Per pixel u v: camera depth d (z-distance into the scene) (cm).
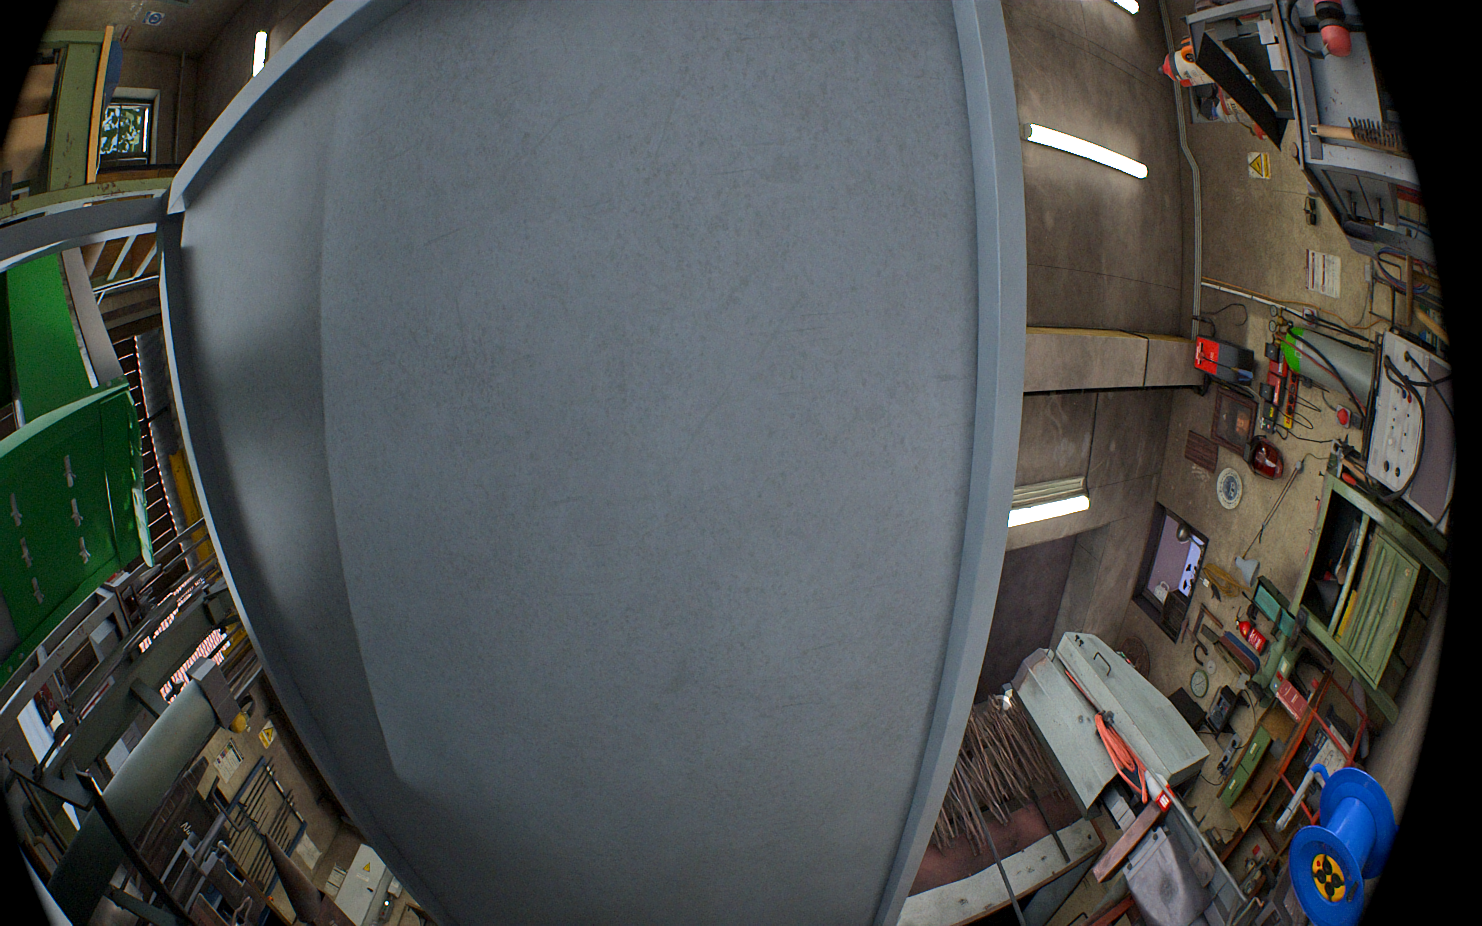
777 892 70.8
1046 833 144.4
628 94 33.7
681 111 34.3
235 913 46.4
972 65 29.9
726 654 51.3
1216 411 166.6
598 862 67.1
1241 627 135.2
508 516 45.9
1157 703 98.0
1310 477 82.7
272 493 45.4
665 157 35.6
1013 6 148.0
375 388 41.4
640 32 31.8
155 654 60.9
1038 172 178.1
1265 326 112.8
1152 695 102.2
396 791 64.6
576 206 36.7
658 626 50.0
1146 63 140.7
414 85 31.8
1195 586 190.0
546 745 56.9
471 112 33.4
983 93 29.8
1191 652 187.4
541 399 42.1
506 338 40.3
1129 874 68.2
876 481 44.8
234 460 43.8
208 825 124.8
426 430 42.9
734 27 31.7
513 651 51.6
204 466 41.5
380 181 34.6
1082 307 199.3
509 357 40.8
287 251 35.7
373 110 32.0
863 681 53.0
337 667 54.8
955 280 38.4
